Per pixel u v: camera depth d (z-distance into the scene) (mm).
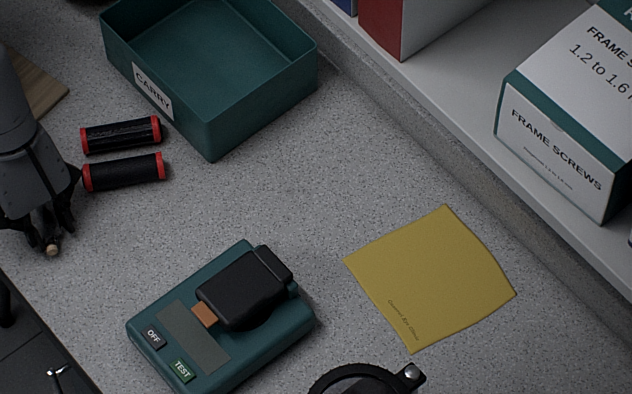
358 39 1614
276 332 1937
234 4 2256
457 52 1591
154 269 2039
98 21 2263
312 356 1968
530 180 1507
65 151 2141
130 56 2127
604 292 1937
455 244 2052
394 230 2065
